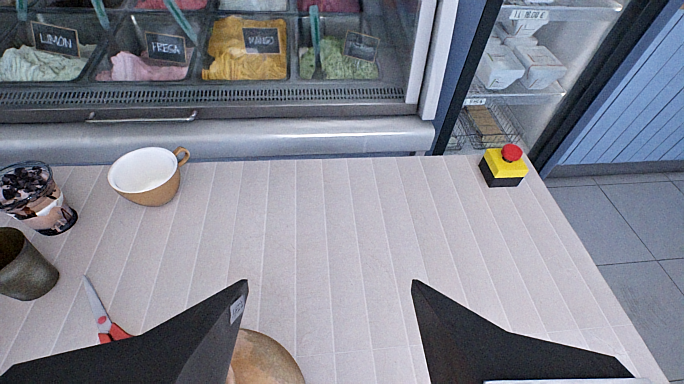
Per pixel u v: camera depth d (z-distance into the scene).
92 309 0.486
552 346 0.084
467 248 0.604
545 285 0.566
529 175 0.736
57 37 0.825
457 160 0.752
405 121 0.828
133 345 0.080
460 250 0.600
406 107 0.819
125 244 0.565
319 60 0.859
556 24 1.194
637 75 1.276
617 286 1.372
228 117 0.777
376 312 0.518
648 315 1.299
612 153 1.642
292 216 0.624
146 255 0.554
